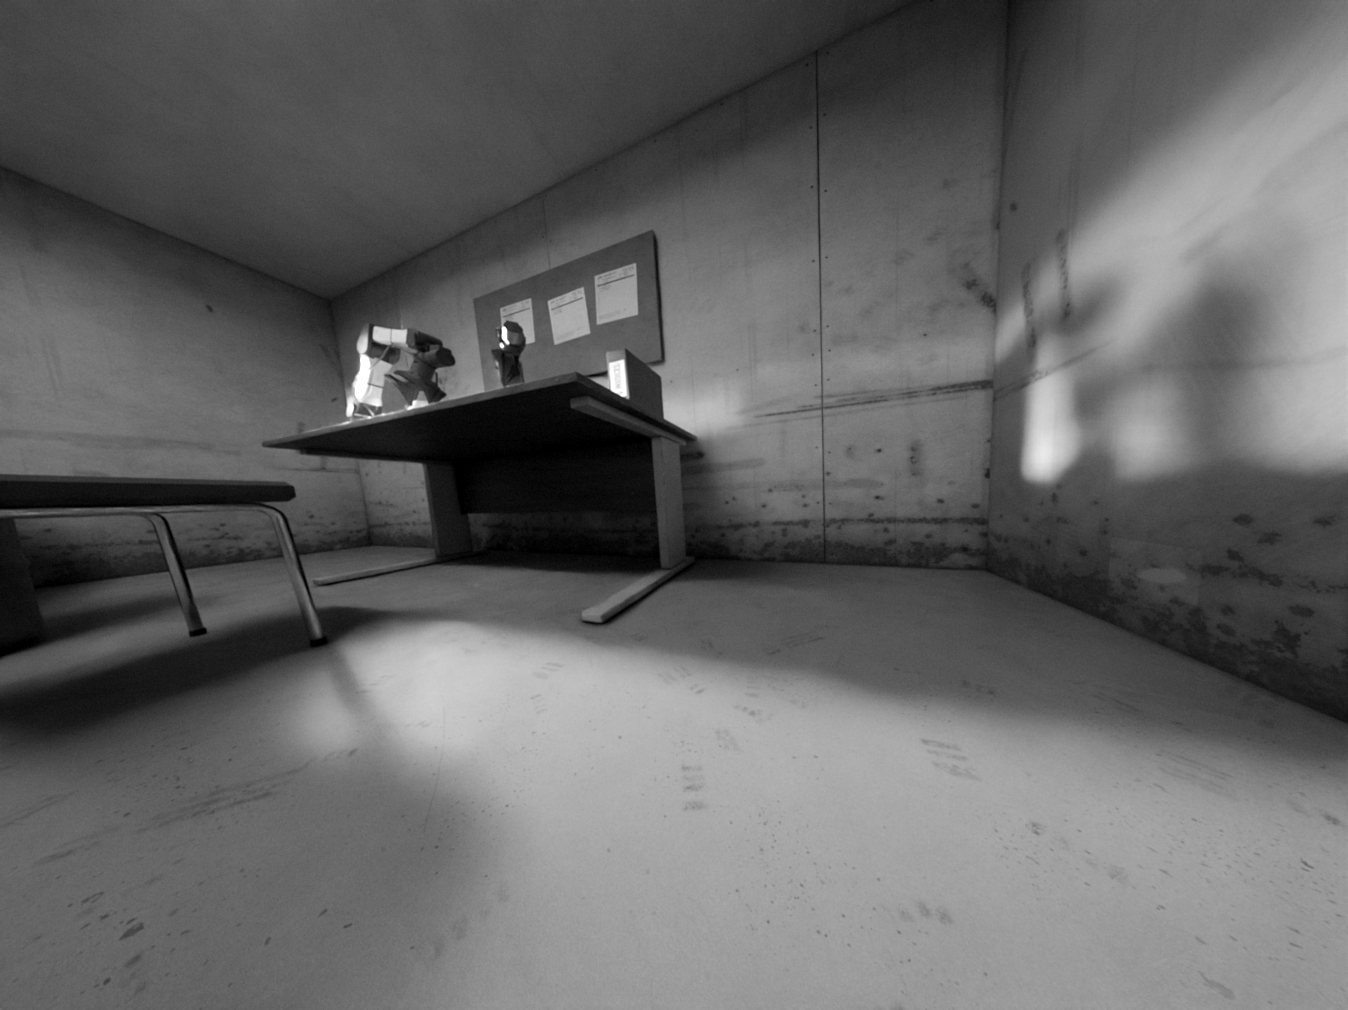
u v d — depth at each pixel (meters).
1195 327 0.504
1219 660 0.485
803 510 1.287
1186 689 0.443
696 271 1.327
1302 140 0.394
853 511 1.222
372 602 0.996
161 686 0.552
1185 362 0.518
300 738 0.413
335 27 0.996
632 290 1.408
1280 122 0.412
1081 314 0.704
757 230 1.224
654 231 1.371
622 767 0.350
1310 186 0.389
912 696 0.450
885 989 0.188
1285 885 0.228
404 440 1.128
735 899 0.232
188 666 0.621
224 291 1.869
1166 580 0.553
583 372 1.552
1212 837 0.260
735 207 1.243
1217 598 0.486
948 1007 0.181
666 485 1.137
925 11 0.981
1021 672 0.497
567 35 1.032
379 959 0.208
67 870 0.268
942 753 0.352
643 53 1.080
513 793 0.324
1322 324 0.383
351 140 1.303
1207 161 0.485
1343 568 0.372
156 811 0.319
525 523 1.859
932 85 0.996
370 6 0.957
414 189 1.514
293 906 0.238
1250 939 0.202
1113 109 0.624
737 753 0.363
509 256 1.669
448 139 1.313
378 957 0.209
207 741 0.414
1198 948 0.199
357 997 0.193
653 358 1.411
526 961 0.205
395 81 1.127
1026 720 0.396
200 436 1.783
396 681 0.540
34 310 1.401
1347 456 0.368
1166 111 0.536
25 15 0.949
